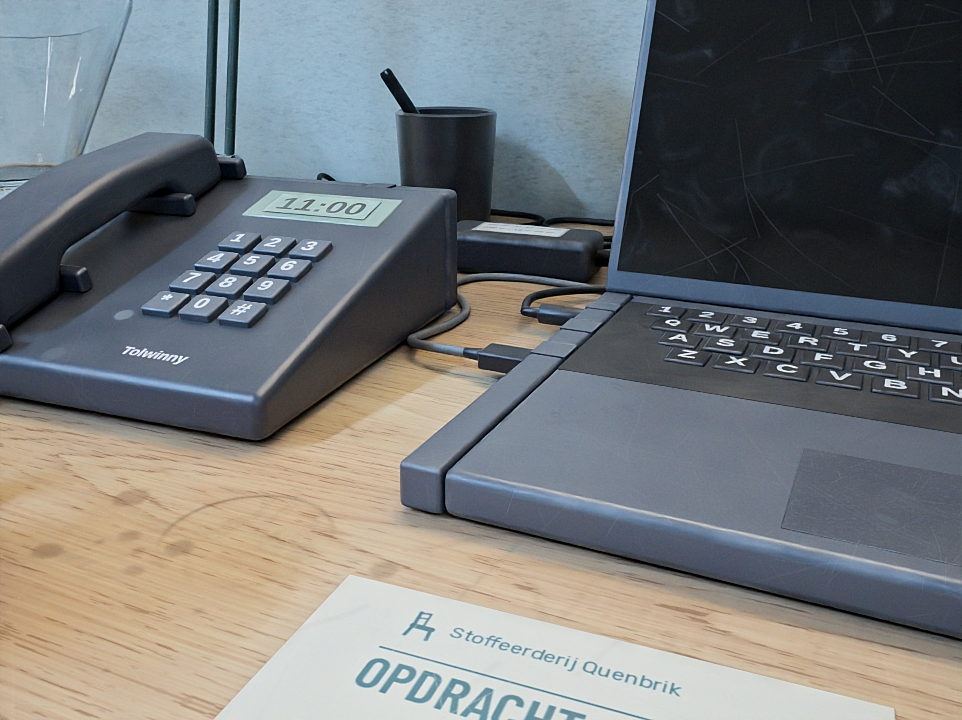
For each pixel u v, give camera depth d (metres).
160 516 0.301
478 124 0.687
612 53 0.706
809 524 0.261
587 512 0.273
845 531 0.257
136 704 0.218
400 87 0.693
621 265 0.486
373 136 0.817
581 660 0.232
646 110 0.480
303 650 0.236
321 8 0.799
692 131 0.471
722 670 0.229
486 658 0.233
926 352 0.397
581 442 0.312
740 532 0.258
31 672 0.229
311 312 0.389
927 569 0.240
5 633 0.243
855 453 0.305
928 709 0.218
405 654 0.234
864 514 0.267
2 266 0.386
